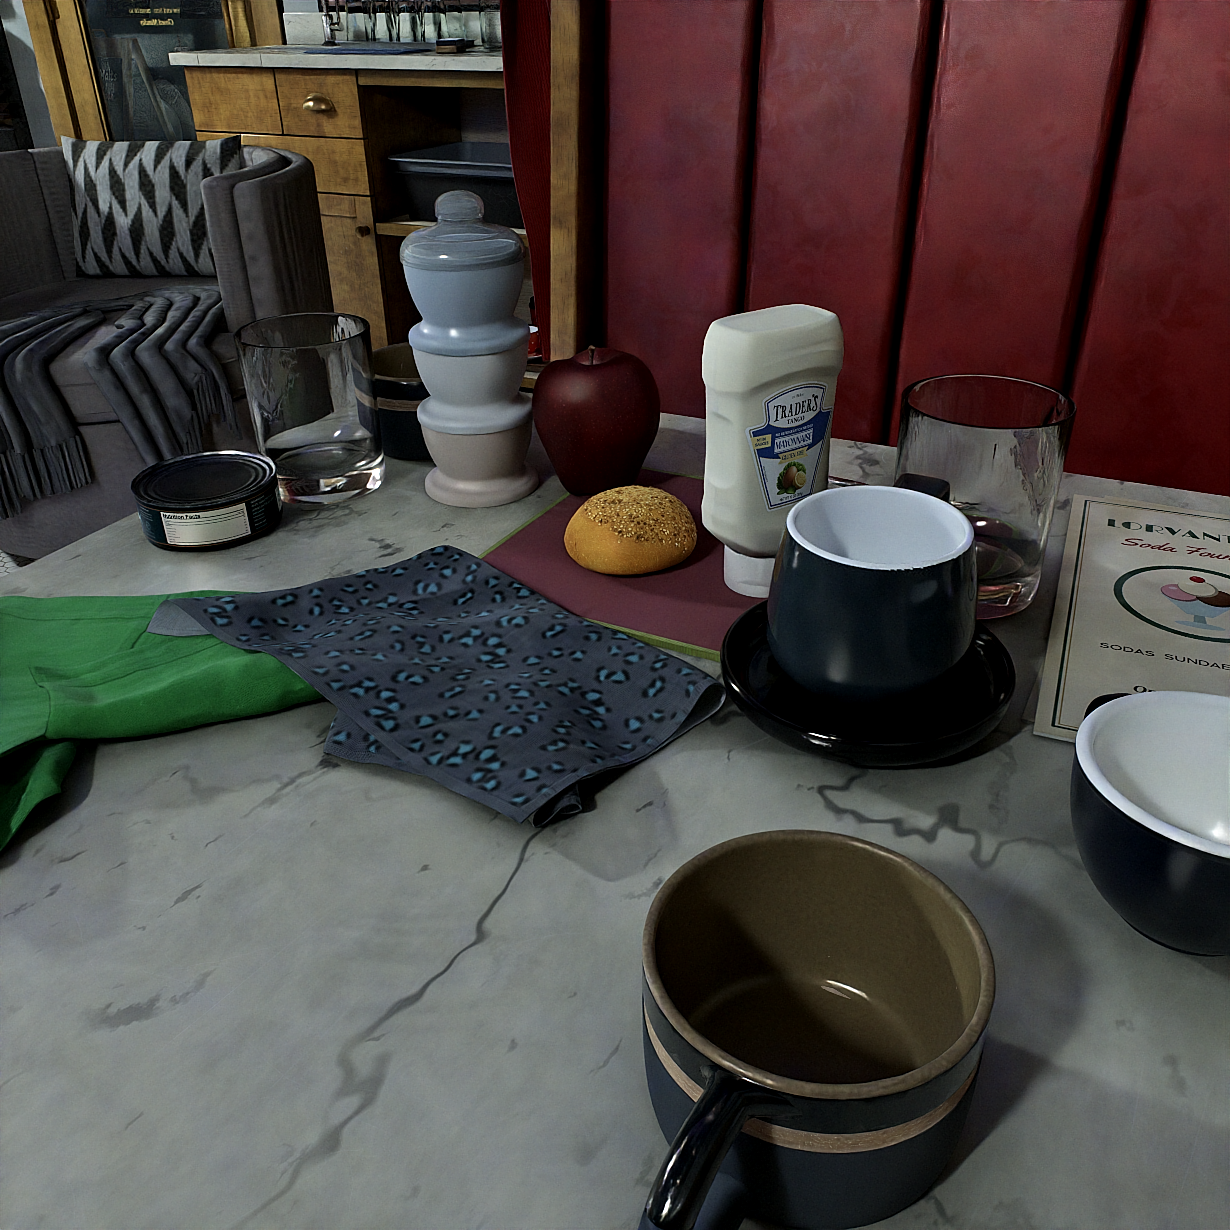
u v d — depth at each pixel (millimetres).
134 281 2513
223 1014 362
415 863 423
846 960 358
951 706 489
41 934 394
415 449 776
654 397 684
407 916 399
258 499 667
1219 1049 345
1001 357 1124
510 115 1273
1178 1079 336
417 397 756
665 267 1244
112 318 2213
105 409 2031
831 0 1066
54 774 456
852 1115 267
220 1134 324
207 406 2078
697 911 342
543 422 680
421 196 2971
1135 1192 305
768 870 349
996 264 1092
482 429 687
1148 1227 296
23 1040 354
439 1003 365
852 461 773
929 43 1052
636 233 1243
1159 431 1086
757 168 1159
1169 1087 333
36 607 599
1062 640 554
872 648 448
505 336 671
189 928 396
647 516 609
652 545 604
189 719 493
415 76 2750
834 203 1137
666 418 855
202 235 2460
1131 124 999
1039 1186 307
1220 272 1012
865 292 1158
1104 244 1047
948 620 449
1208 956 377
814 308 555
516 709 487
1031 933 388
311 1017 361
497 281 651
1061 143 1027
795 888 353
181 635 565
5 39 3977
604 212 1254
